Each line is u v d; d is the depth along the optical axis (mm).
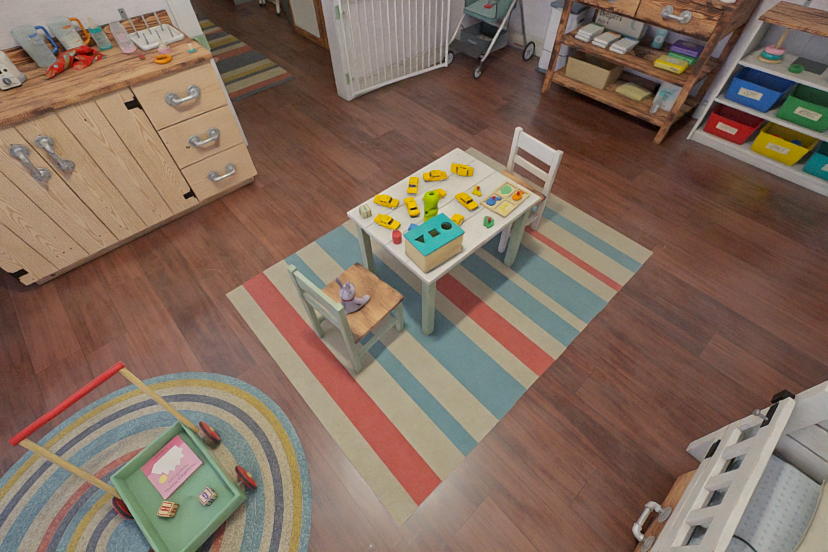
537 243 2191
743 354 1770
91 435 1559
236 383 1691
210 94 1996
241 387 1680
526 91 3256
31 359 1768
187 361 1759
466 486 1445
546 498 1420
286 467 1484
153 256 2146
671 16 2280
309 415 1608
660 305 1935
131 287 2016
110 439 1550
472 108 3092
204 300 1964
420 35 3296
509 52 3718
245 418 1598
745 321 1877
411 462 1493
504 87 3300
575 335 1830
